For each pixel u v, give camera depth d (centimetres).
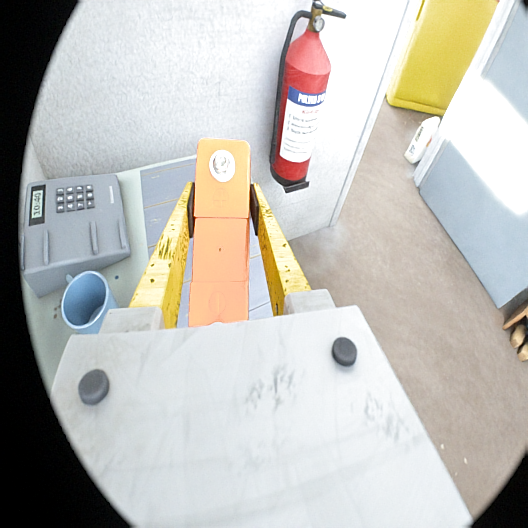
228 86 75.1
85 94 56.0
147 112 67.7
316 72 67.6
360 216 174.3
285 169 88.5
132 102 63.9
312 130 80.4
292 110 74.5
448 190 177.5
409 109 273.7
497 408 124.9
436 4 202.5
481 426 118.5
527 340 148.4
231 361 5.3
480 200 157.9
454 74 250.4
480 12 208.8
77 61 50.3
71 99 54.6
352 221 170.3
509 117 131.3
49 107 51.9
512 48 119.9
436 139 182.2
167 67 63.1
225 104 78.4
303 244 152.2
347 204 177.4
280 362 5.5
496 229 151.8
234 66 72.1
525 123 124.1
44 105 50.6
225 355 5.4
